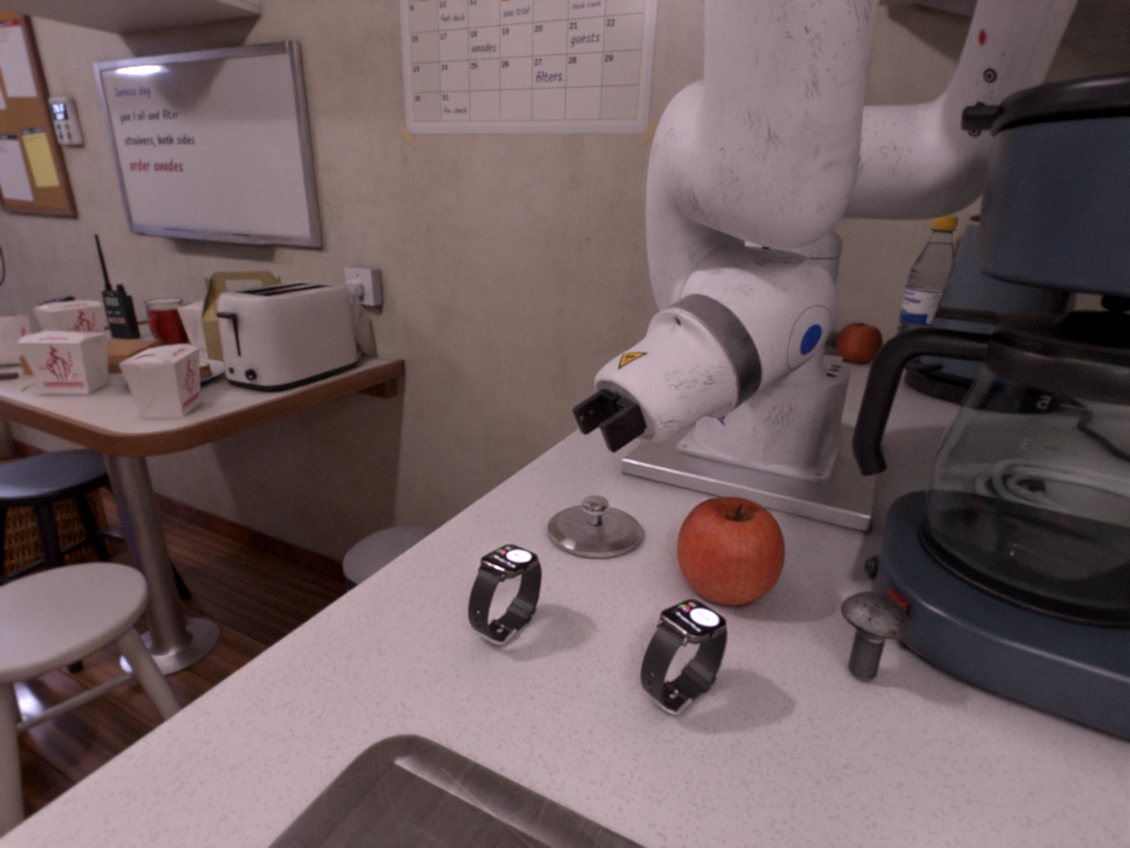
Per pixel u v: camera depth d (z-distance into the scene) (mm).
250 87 1430
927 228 926
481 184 1246
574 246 1195
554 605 360
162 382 1063
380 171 1350
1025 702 292
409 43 1223
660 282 416
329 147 1394
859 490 483
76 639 970
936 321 781
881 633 287
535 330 1293
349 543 1801
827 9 260
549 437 1359
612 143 1101
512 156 1197
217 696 289
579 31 1068
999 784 257
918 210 444
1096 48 753
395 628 337
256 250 1606
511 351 1336
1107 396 274
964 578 329
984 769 263
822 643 335
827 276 376
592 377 1264
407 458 1583
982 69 355
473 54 1169
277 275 1598
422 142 1280
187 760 257
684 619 280
